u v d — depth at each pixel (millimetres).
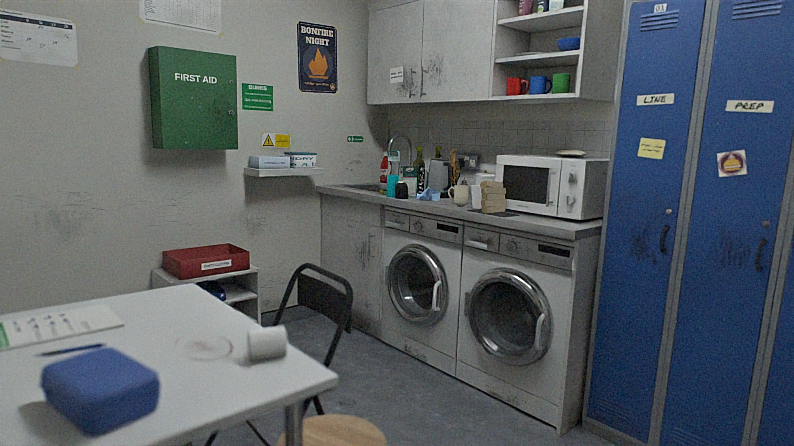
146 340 1242
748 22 1642
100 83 2437
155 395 920
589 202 2180
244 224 3047
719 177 1743
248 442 2059
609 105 2456
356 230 3115
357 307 3181
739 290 1729
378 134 3632
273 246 3201
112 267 2596
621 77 1960
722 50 1702
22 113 2254
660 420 1968
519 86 2546
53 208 2386
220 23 2769
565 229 2012
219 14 2758
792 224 1604
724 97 1711
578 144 2583
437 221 2627
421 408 2359
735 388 1765
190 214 2821
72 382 881
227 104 2702
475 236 2445
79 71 2373
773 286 1656
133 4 2479
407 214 2801
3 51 2178
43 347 1184
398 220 2854
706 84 1747
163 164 2685
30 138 2287
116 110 2500
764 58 1619
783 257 1629
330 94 3312
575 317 2094
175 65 2498
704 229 1793
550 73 2640
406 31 2983
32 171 2311
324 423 1425
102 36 2413
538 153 2761
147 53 2553
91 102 2424
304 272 3388
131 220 2622
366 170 3609
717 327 1790
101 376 905
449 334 2642
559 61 2444
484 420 2276
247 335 1172
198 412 935
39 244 2371
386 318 3022
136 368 940
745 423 1752
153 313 1423
